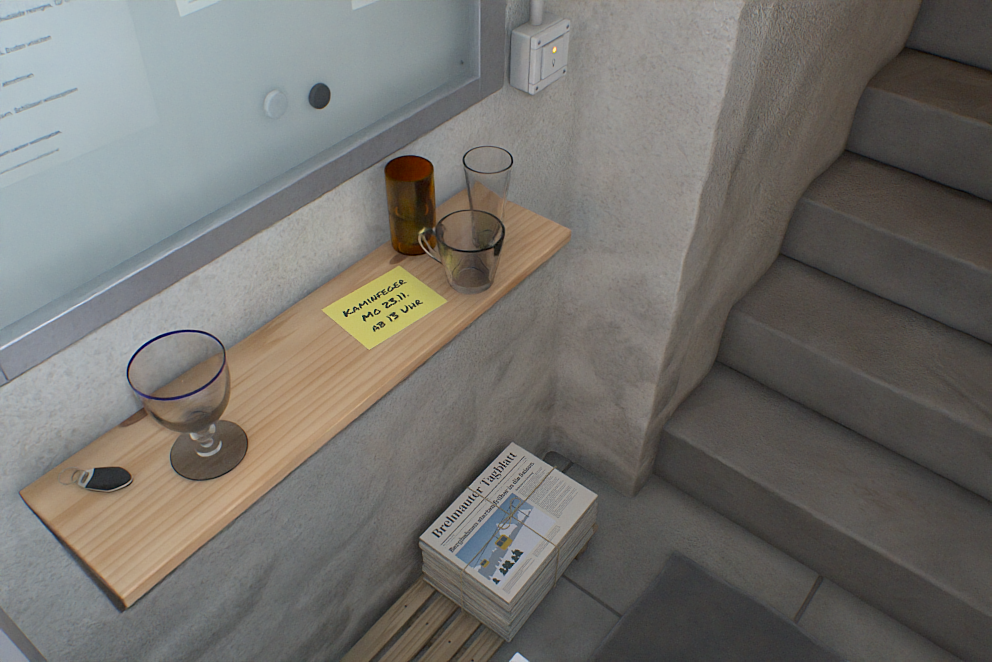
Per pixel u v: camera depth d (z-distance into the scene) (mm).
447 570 1684
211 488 856
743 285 1965
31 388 816
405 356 997
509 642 1750
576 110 1431
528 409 1894
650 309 1617
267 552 1295
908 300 1954
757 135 1509
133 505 840
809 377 1926
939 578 1668
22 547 894
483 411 1713
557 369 1916
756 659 1724
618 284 1637
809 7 1416
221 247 843
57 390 837
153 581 792
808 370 1916
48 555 930
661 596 1819
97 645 1069
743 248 1789
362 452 1388
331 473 1346
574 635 1763
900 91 1991
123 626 1094
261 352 998
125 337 879
